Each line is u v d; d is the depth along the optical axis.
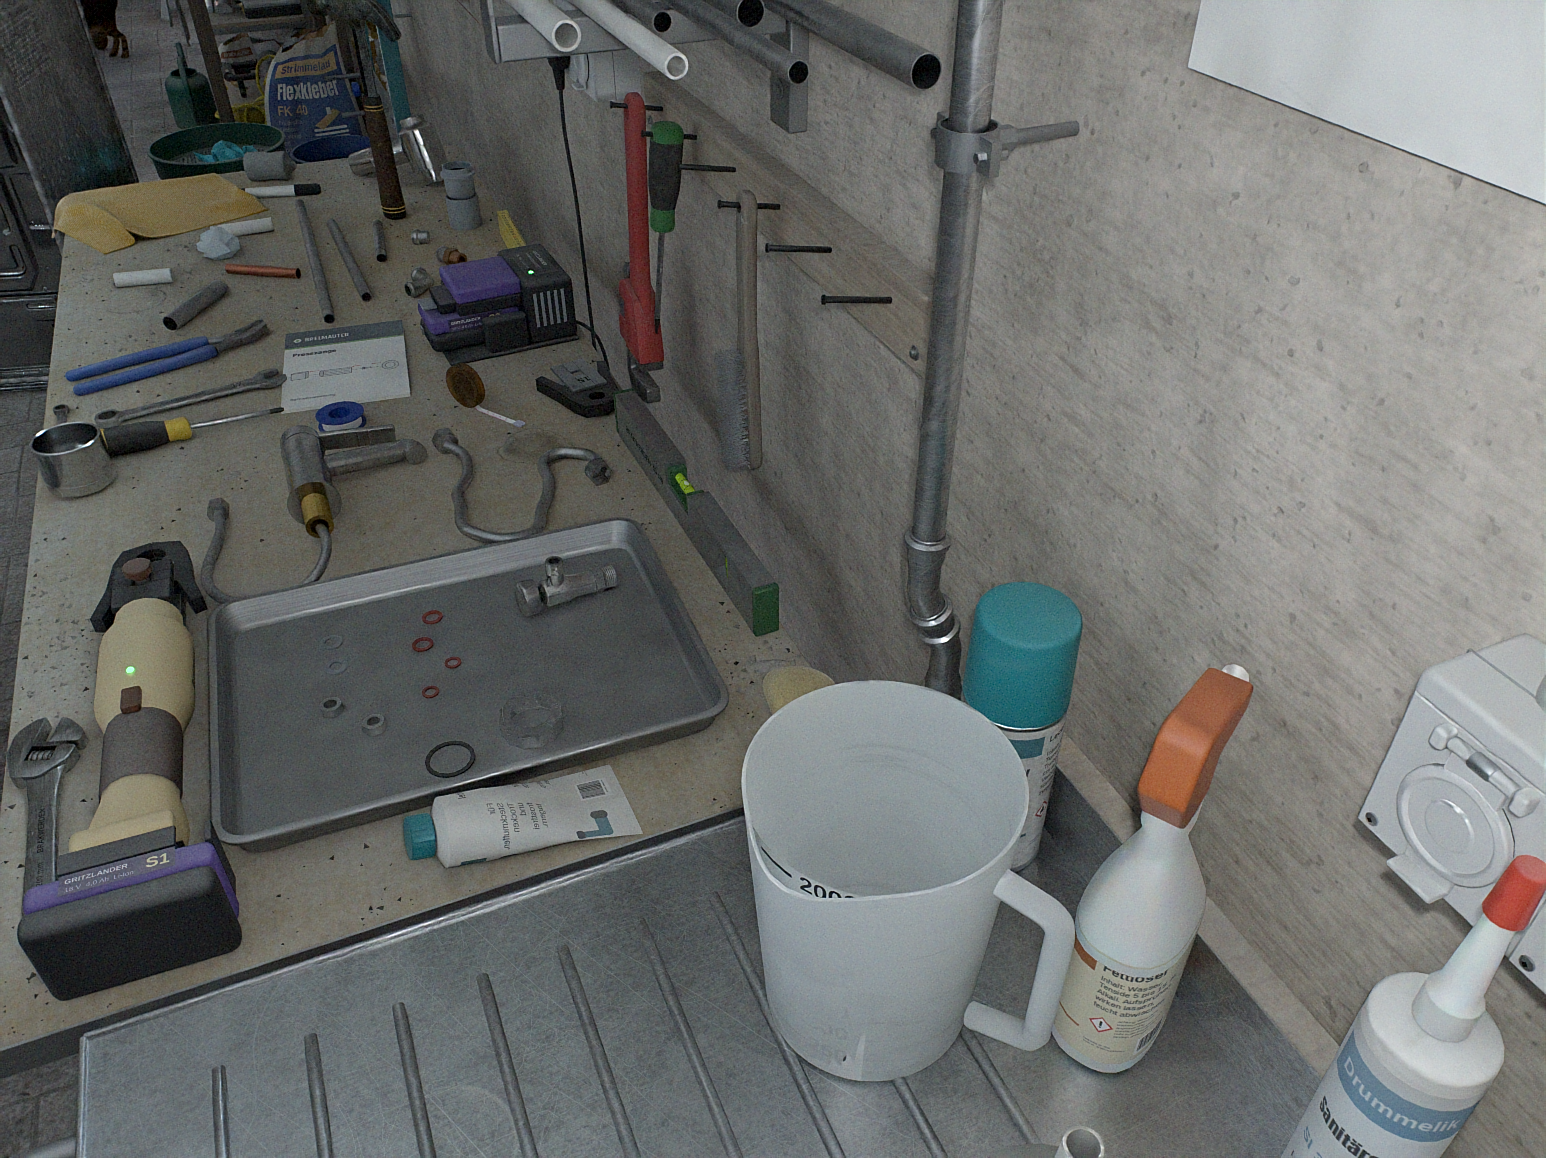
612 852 0.882
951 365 0.689
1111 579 0.715
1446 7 0.420
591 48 0.857
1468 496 0.473
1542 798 0.414
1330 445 0.532
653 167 1.132
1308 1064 0.607
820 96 0.917
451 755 0.952
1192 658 0.661
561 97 1.405
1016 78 0.681
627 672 1.030
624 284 1.315
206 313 1.607
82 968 0.763
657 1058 0.674
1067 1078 0.664
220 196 1.955
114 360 1.470
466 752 0.954
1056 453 0.736
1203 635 0.647
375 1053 0.676
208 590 1.113
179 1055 0.675
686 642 1.042
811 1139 0.637
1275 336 0.547
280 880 0.859
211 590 1.111
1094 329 0.671
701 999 0.703
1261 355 0.557
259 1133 0.639
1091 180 0.641
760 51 0.731
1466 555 0.480
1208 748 0.530
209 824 0.811
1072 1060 0.673
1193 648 0.658
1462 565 0.483
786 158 1.005
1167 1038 0.683
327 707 0.993
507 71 1.955
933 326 0.680
